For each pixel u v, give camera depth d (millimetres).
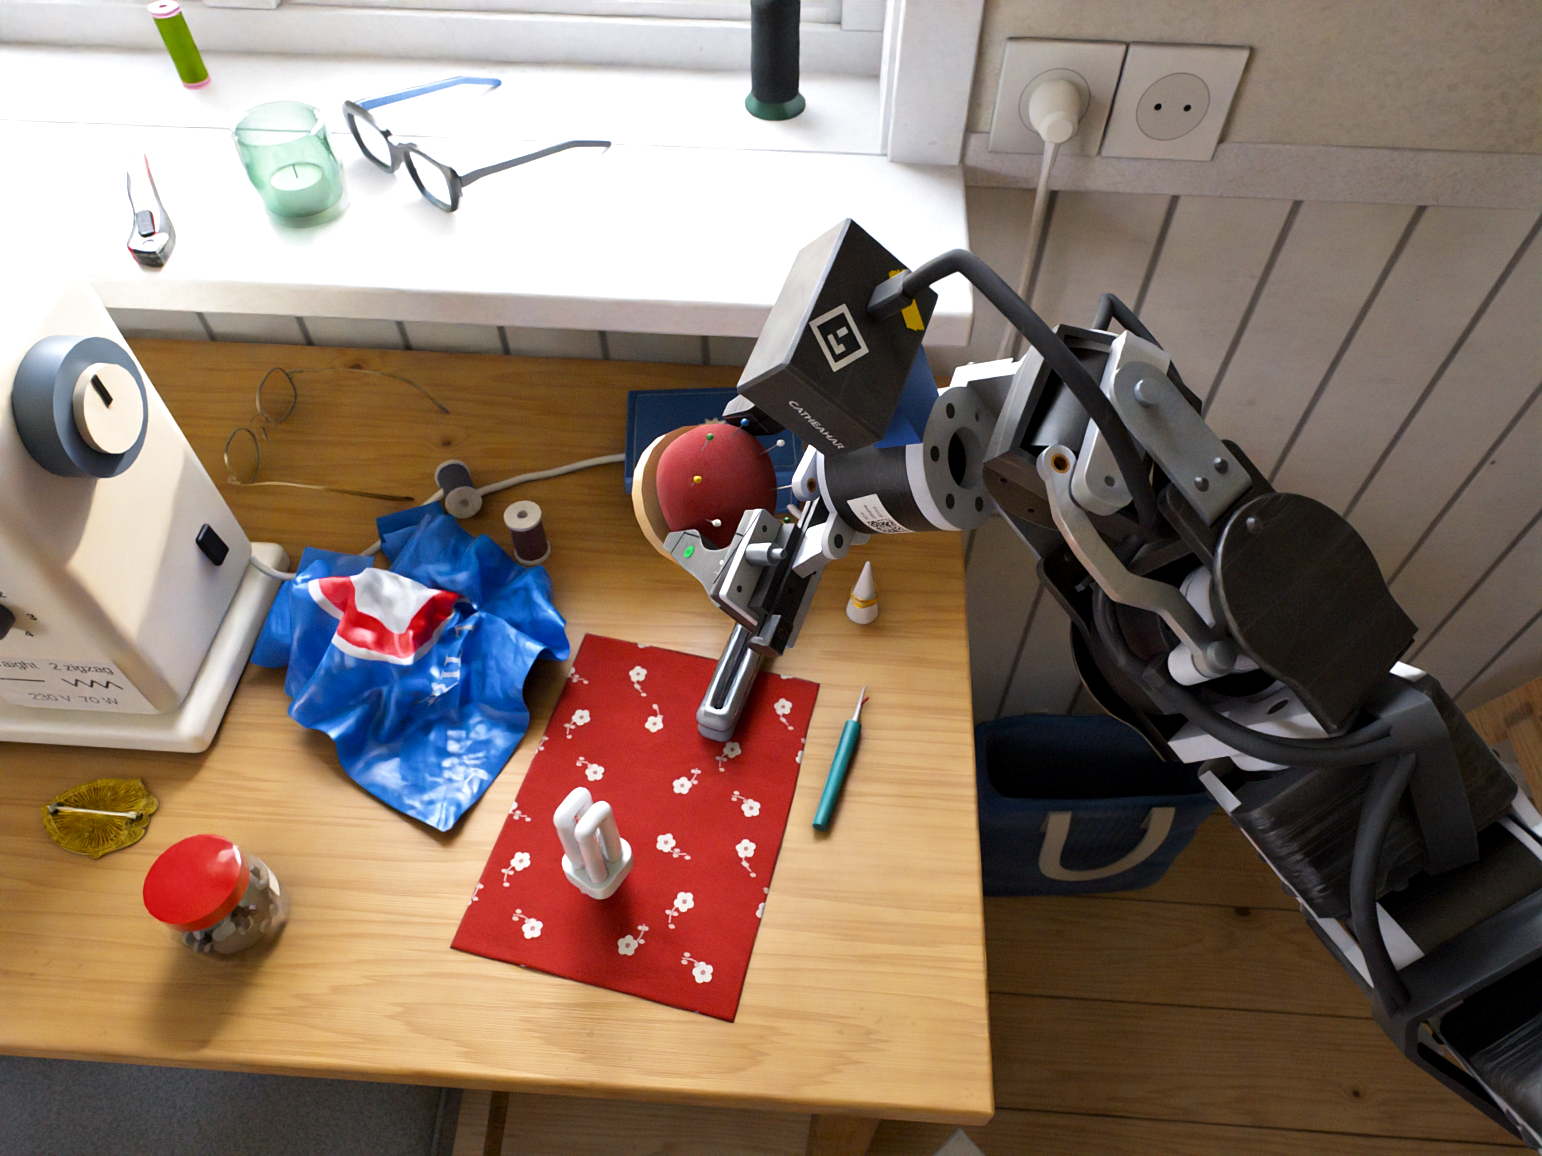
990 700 1427
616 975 625
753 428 519
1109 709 399
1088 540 335
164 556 663
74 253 725
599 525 839
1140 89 743
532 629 748
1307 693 322
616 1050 601
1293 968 1366
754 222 750
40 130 821
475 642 736
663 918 646
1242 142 776
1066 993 1346
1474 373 933
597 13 865
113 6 875
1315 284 871
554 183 779
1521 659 1270
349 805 692
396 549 792
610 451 889
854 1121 839
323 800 694
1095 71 735
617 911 649
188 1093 834
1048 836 1204
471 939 638
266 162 795
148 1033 606
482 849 674
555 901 653
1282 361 937
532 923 644
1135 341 351
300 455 885
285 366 953
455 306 711
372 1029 607
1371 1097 1273
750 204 763
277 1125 820
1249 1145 1241
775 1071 594
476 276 711
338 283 707
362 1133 813
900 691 746
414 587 726
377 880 661
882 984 623
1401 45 716
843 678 753
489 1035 606
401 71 878
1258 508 336
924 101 758
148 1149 811
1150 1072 1290
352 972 627
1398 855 340
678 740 721
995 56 741
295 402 920
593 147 796
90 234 738
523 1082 592
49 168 789
